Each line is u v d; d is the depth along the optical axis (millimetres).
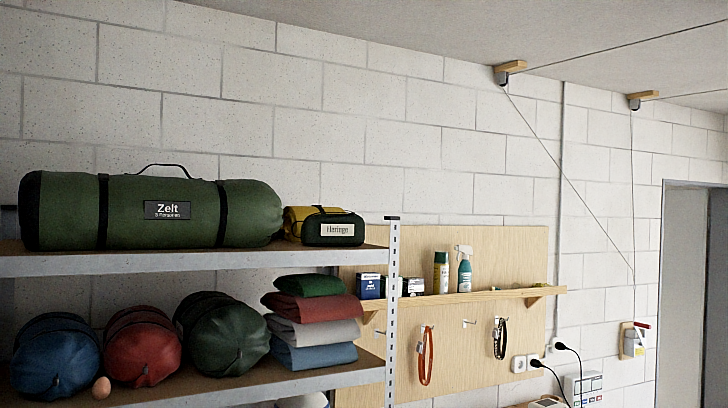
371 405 2199
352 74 2146
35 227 1189
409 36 2104
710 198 3957
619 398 3055
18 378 1230
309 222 1619
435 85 2355
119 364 1338
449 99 2395
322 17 1918
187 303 1700
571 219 2819
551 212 2742
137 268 1282
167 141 1798
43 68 1615
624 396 3078
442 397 2410
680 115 3302
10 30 1572
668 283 4046
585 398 2766
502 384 2594
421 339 2320
